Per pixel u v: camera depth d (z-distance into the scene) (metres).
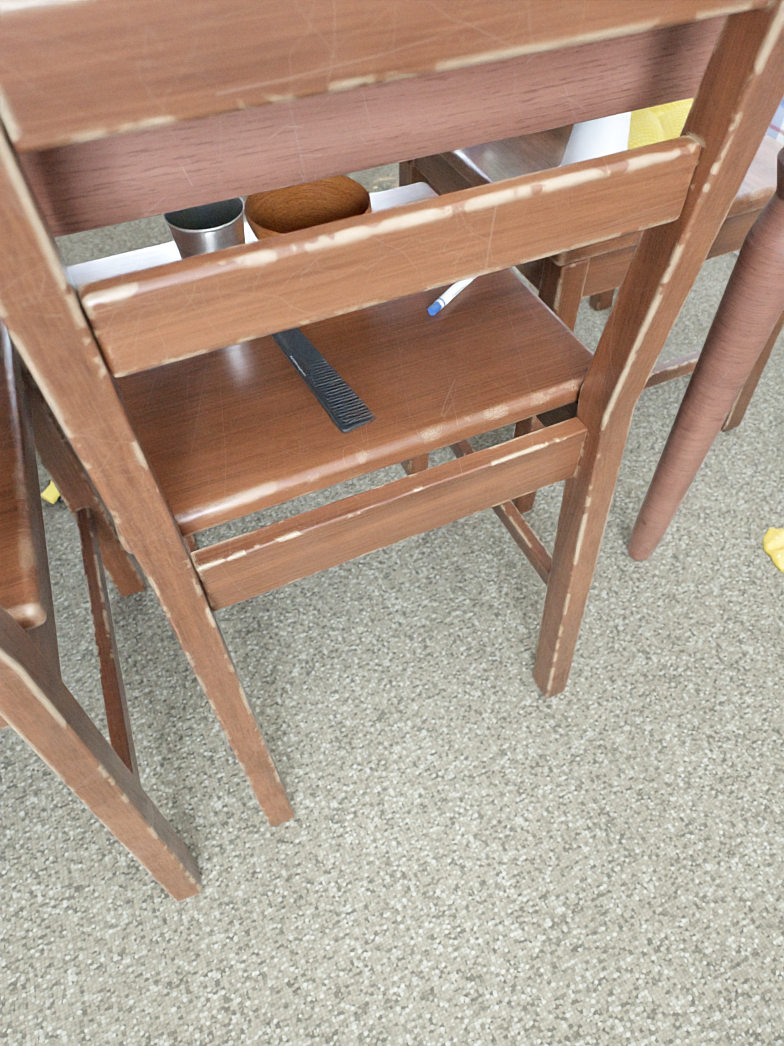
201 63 0.245
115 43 0.231
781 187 0.597
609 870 0.771
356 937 0.734
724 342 0.710
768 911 0.746
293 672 0.918
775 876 0.766
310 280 0.342
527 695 0.896
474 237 0.365
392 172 1.732
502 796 0.820
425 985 0.708
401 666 0.922
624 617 0.964
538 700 0.892
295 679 0.912
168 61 0.241
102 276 0.687
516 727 0.871
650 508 0.930
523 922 0.741
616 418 0.568
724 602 0.977
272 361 0.607
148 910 0.751
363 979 0.712
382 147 0.415
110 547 0.905
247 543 0.520
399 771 0.839
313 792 0.825
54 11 0.218
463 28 0.274
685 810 0.809
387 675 0.914
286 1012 0.695
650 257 0.454
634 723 0.872
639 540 0.984
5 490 0.520
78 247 1.539
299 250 0.328
